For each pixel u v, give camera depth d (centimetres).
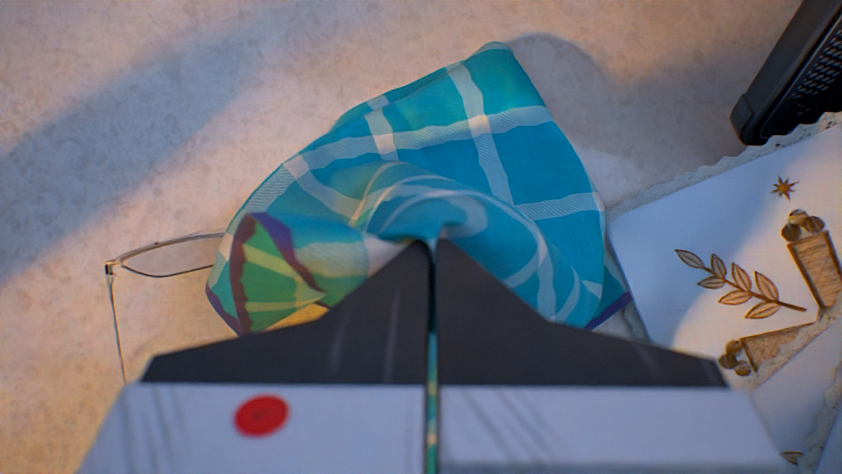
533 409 7.7
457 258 12.7
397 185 22.3
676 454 7.2
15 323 32.4
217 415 7.7
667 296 31.0
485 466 7.1
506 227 17.3
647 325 31.6
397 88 33.4
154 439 7.4
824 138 27.4
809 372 27.7
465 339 9.4
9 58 35.1
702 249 30.1
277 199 28.3
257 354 8.9
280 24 35.5
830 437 27.1
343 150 30.5
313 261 14.4
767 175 28.6
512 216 19.0
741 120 30.2
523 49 35.3
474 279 11.6
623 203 32.2
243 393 8.0
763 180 28.7
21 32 35.4
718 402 7.8
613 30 35.5
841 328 27.1
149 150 34.1
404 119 31.2
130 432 7.5
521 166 31.7
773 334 28.7
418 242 13.7
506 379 8.5
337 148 30.3
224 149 34.2
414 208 16.4
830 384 27.3
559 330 9.6
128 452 7.2
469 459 7.1
